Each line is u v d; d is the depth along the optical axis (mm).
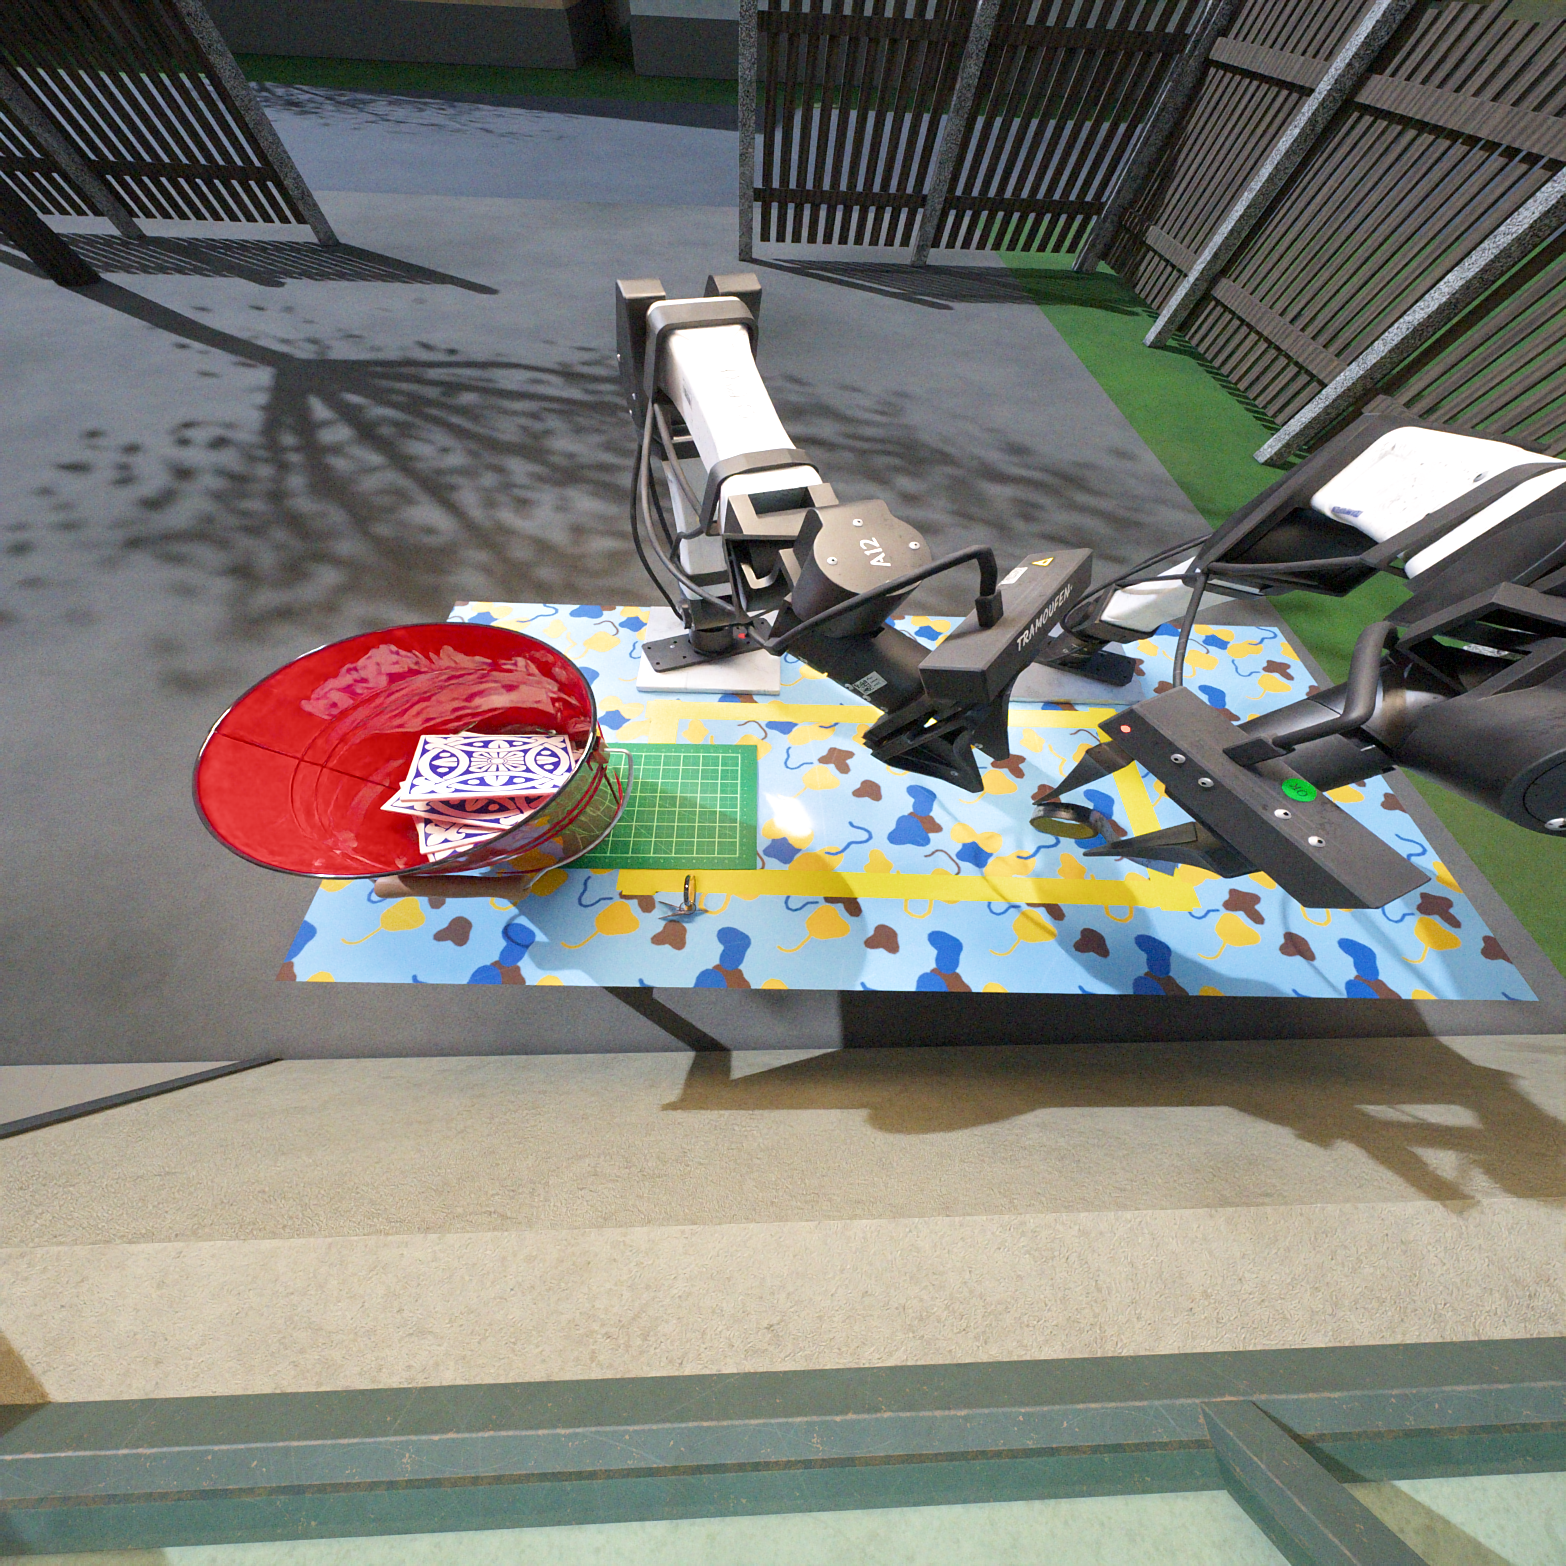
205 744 375
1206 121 2834
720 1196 493
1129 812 631
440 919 539
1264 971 538
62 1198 504
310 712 445
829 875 577
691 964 524
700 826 600
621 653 741
